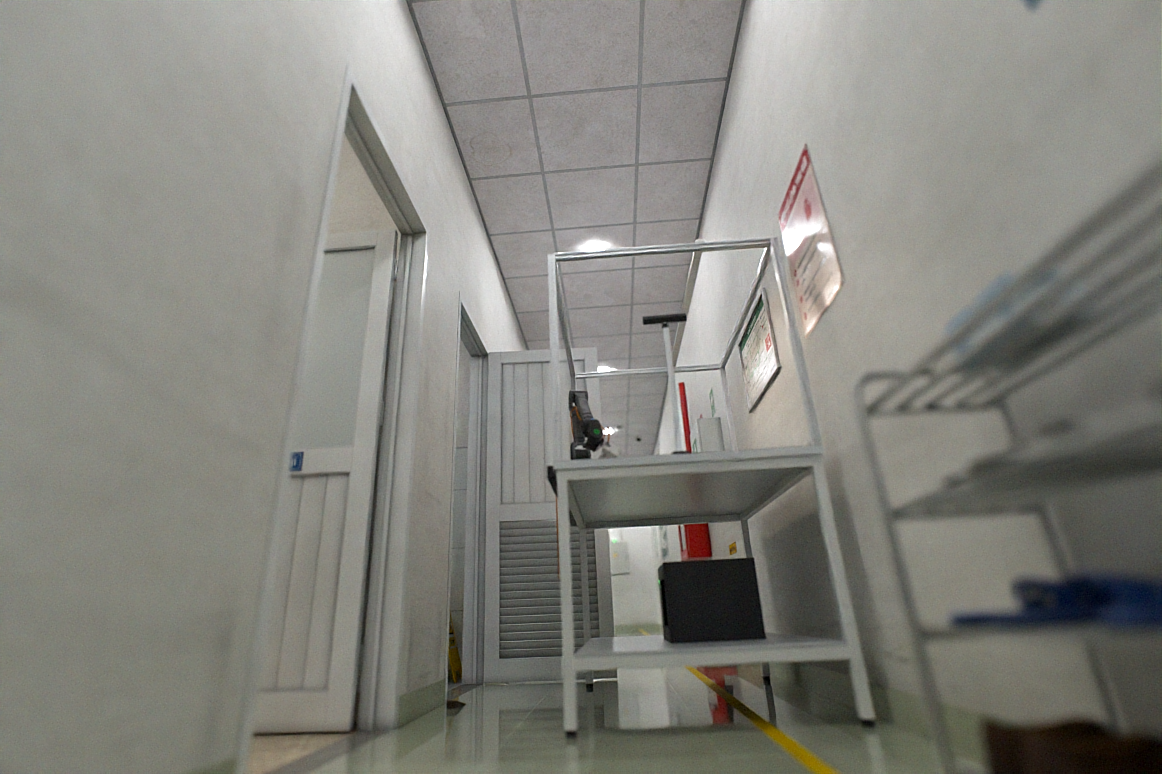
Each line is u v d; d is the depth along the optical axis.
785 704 2.117
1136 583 0.768
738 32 2.853
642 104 3.253
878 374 1.136
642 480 2.246
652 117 3.342
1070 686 1.008
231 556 1.185
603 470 2.022
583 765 1.390
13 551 0.748
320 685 1.971
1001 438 1.152
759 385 2.957
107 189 0.935
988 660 1.236
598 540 3.484
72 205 0.869
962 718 1.331
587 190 3.906
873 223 1.628
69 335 0.851
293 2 1.591
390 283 2.593
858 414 1.112
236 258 1.270
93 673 0.851
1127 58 0.819
